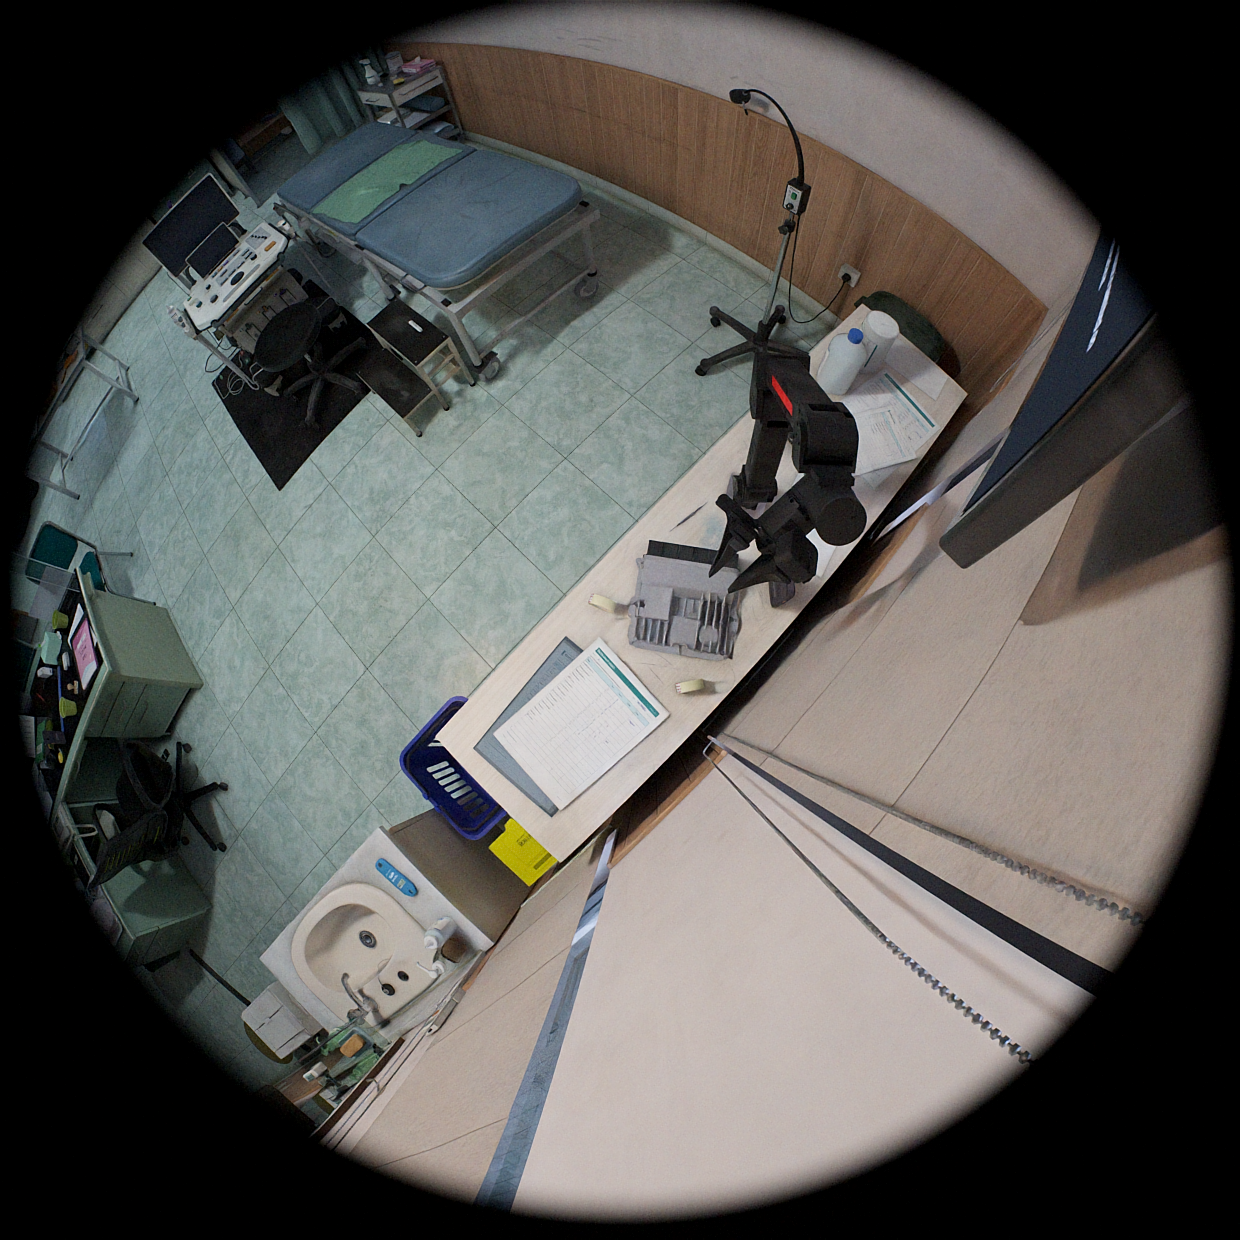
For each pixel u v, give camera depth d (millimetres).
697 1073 244
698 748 1447
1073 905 118
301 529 2313
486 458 2304
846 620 944
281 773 2137
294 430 2402
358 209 1793
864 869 320
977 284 1437
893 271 1728
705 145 1782
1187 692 119
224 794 2133
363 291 2536
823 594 1717
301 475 2360
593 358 2356
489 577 2220
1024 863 162
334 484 2336
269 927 2013
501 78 1960
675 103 1620
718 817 758
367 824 2085
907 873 373
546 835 1112
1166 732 122
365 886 1304
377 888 1310
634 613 1167
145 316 2796
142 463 2496
